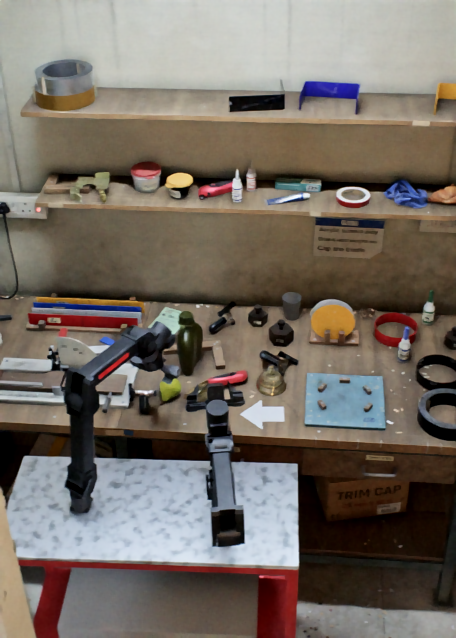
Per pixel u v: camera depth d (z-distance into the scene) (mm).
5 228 3271
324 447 2771
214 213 3146
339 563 3134
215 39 2783
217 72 2845
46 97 2744
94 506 2620
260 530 2535
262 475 2708
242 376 2953
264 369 3034
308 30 2738
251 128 2944
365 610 3179
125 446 2899
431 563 3085
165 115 2721
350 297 3294
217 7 2725
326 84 2782
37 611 2964
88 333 3218
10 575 1453
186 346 2924
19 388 2934
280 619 2902
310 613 3173
